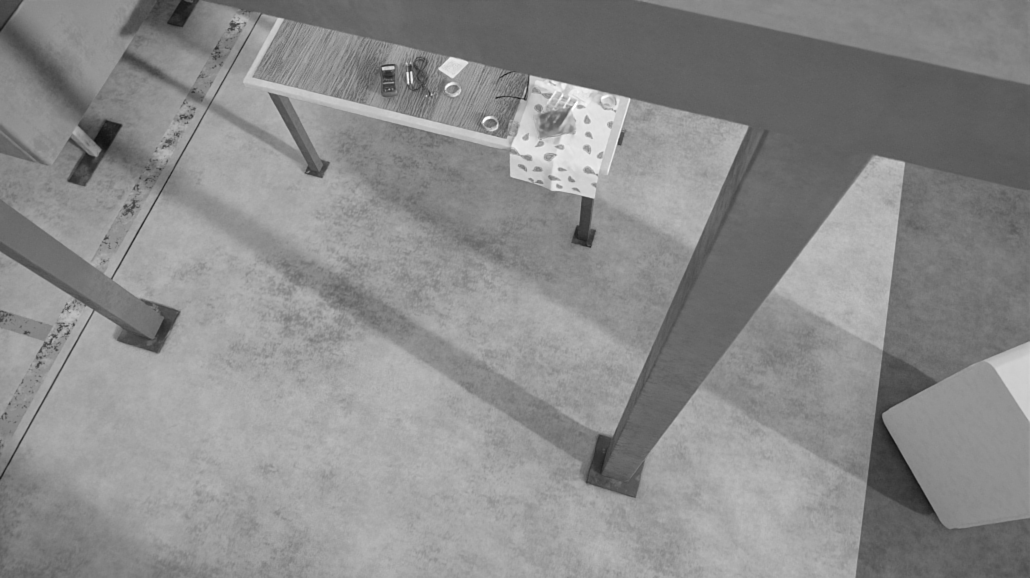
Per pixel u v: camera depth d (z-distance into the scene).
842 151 0.793
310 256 3.614
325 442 3.255
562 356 3.390
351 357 3.407
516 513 3.122
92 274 2.940
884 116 0.600
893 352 3.367
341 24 0.701
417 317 3.478
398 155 3.833
